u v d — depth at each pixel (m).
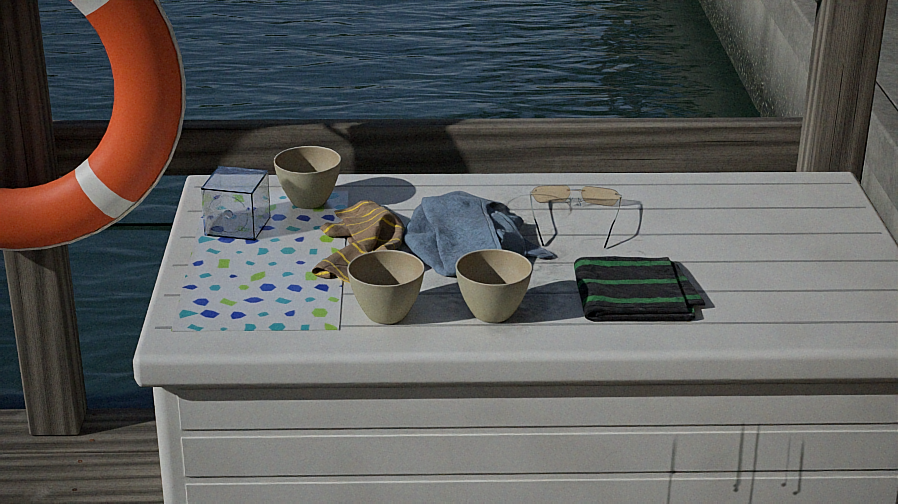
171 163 2.591
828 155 2.520
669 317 2.000
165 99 2.340
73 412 2.711
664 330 1.984
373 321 1.994
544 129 2.581
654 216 2.279
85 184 2.402
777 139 2.602
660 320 2.003
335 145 2.584
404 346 1.944
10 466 2.655
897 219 3.975
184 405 1.977
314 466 2.027
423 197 2.290
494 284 2.037
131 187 2.404
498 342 1.954
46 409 2.706
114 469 2.649
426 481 2.046
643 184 2.376
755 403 2.001
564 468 2.041
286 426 1.997
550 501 2.065
